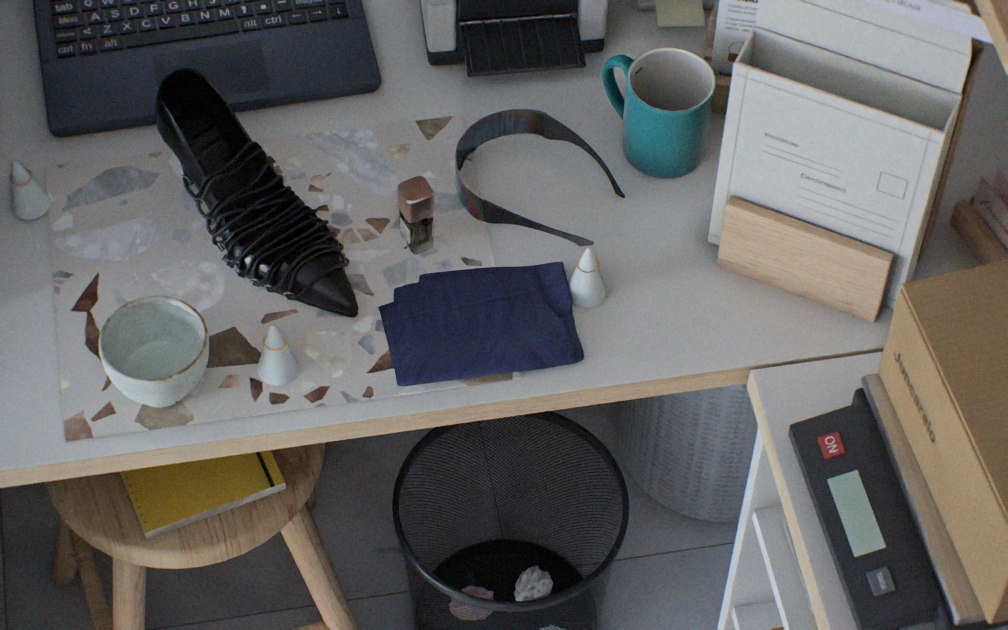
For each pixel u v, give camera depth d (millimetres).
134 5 2102
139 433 1820
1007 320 1699
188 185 1980
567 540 2668
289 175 1989
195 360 1778
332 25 2087
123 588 2208
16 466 1798
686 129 1940
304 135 2019
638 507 2698
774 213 1861
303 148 2009
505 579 2629
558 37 2018
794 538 1790
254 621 2594
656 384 1867
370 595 2618
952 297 1714
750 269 1920
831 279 1880
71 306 1895
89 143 2012
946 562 1709
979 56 1762
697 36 2107
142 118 2015
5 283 1913
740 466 2585
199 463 2181
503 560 2645
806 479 1790
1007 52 1485
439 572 2618
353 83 2042
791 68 1789
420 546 2660
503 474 2725
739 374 1878
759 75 1751
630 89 1935
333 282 1882
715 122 2040
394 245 1942
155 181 1982
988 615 1671
